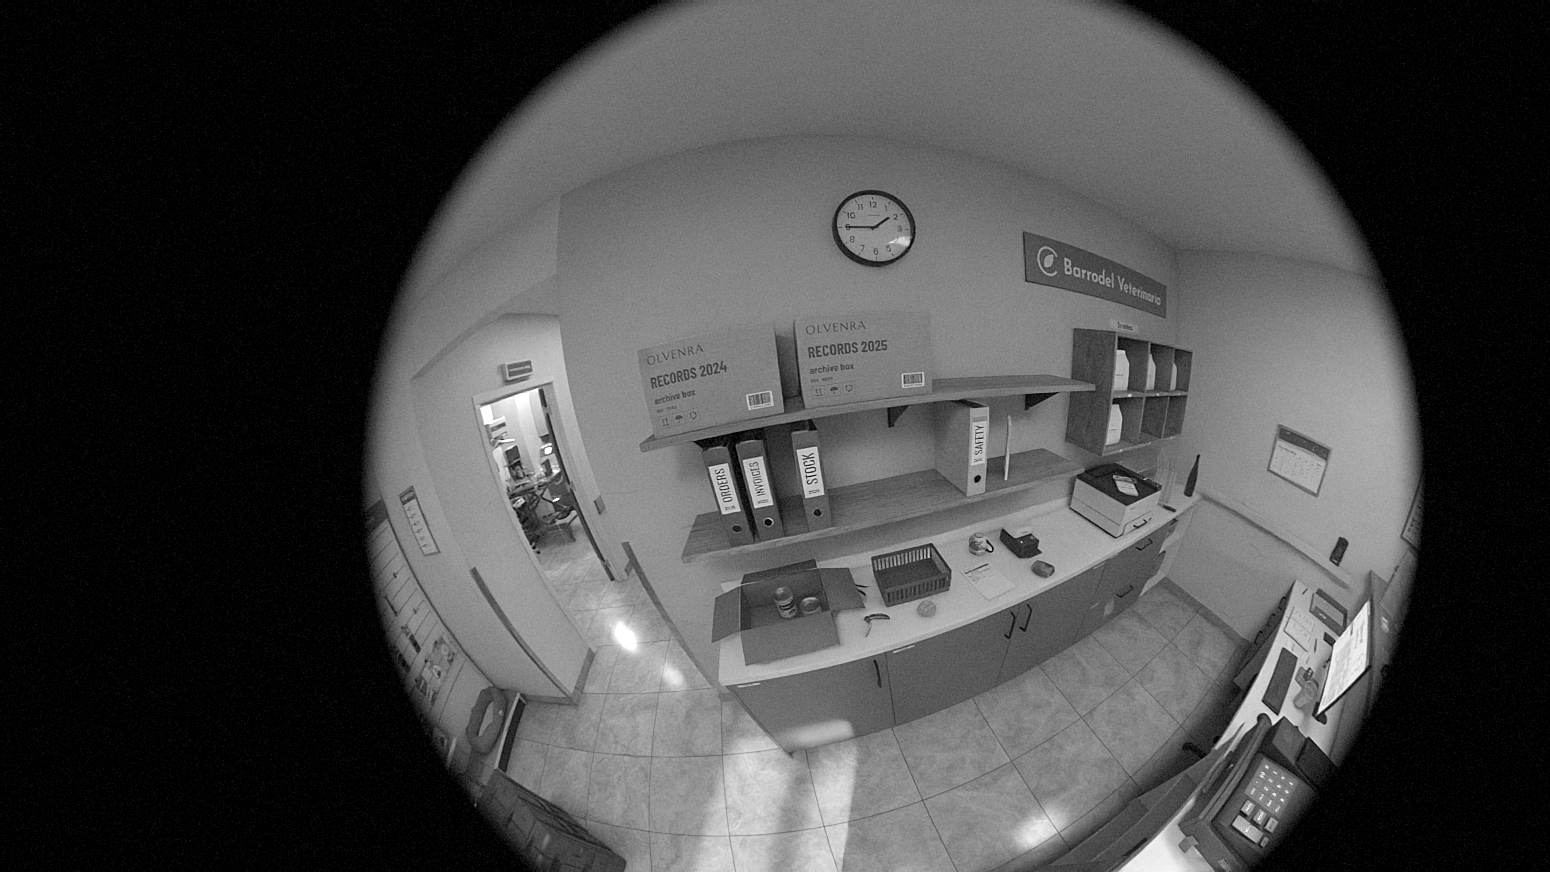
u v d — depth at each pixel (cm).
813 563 130.8
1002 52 27.9
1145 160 57.9
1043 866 57.8
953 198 95.0
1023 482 122.2
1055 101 43.8
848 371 84.9
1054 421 153.0
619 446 92.0
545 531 286.6
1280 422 102.4
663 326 83.5
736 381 76.0
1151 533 153.6
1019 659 149.5
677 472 104.0
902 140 78.8
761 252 85.3
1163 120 31.6
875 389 89.4
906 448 131.6
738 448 82.6
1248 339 111.3
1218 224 76.4
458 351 57.8
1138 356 130.1
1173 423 166.9
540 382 149.4
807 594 128.6
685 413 73.9
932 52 31.5
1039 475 127.1
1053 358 138.2
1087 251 119.0
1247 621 128.4
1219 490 157.4
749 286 88.9
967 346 122.5
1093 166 76.7
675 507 108.3
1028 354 132.9
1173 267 142.9
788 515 109.5
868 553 143.7
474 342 70.6
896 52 31.9
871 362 85.8
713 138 56.7
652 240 69.3
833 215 87.0
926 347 88.7
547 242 49.4
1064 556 139.1
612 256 65.4
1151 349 145.3
